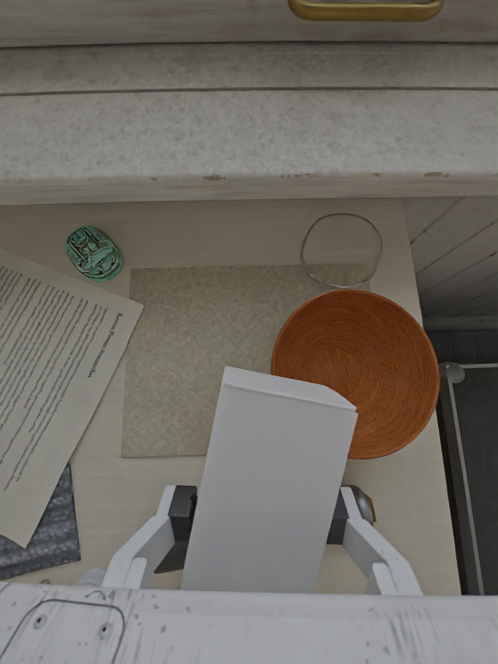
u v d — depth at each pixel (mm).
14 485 233
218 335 259
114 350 258
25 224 283
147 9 186
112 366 254
